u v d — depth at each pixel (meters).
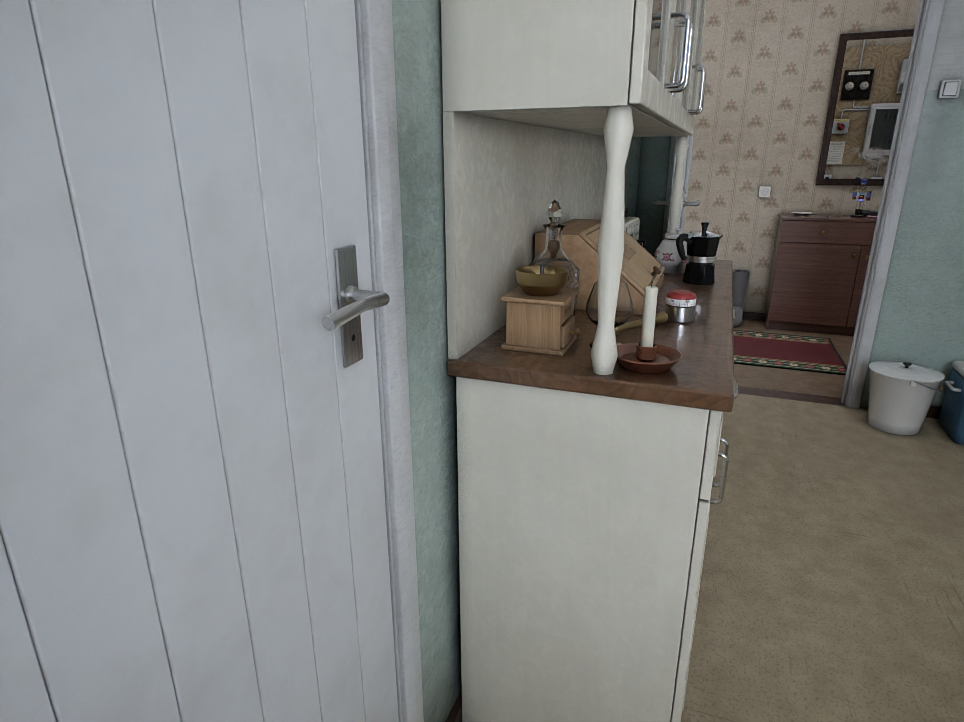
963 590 1.742
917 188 2.665
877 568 1.837
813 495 2.235
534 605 1.153
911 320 2.822
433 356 1.012
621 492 1.016
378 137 0.760
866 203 4.194
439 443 1.077
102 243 0.450
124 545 0.497
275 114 0.604
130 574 0.506
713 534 2.006
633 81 0.827
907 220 2.713
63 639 0.457
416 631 1.040
